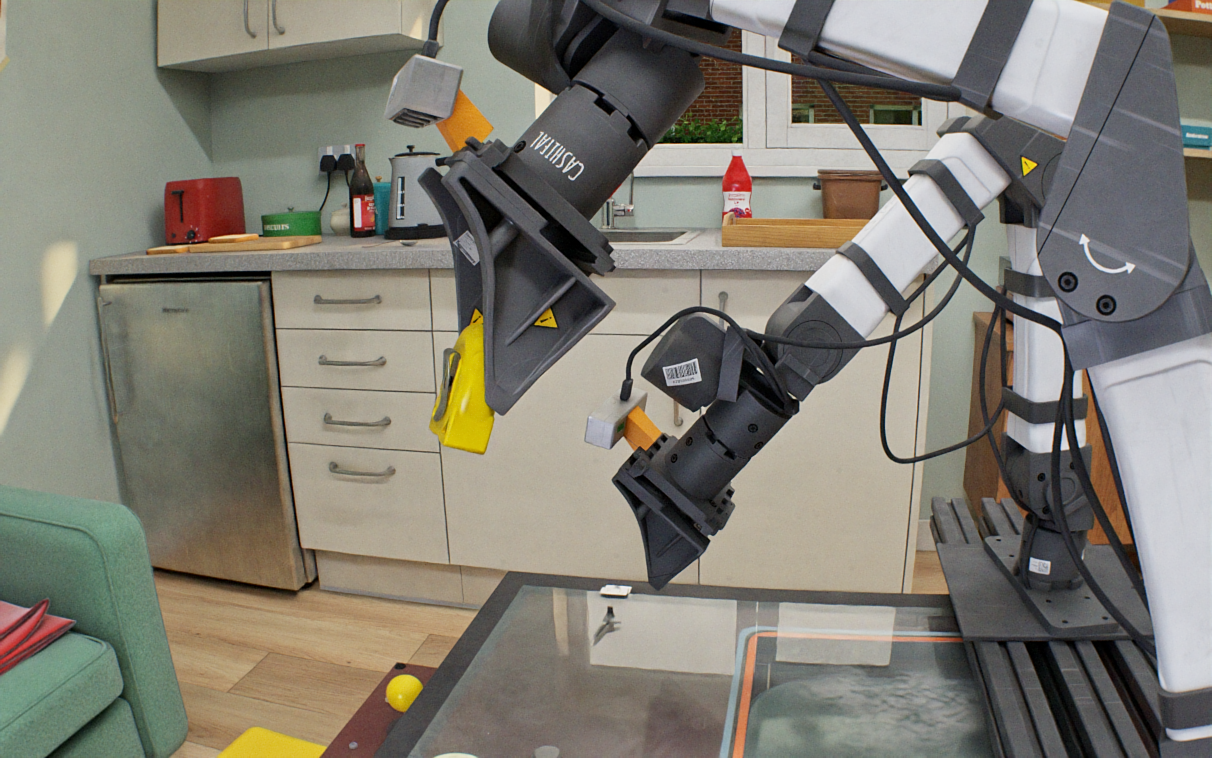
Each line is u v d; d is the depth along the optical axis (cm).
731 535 193.2
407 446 203.7
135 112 223.0
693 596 90.4
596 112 43.7
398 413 202.3
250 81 253.9
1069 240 32.0
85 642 114.5
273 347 204.2
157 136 233.8
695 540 73.8
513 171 41.7
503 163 41.4
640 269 184.6
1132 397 33.1
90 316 211.0
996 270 225.4
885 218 68.9
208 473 212.6
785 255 174.4
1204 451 32.0
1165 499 33.2
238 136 258.5
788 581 193.0
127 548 121.1
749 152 247.9
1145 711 58.5
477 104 242.4
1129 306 31.1
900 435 181.5
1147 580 34.5
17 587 121.3
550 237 46.8
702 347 70.4
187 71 244.4
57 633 112.3
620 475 74.2
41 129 187.6
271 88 253.0
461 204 39.9
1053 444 43.1
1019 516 95.9
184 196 223.4
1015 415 74.7
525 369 43.7
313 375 204.7
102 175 212.1
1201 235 211.5
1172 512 33.1
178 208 224.0
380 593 221.7
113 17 208.5
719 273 181.6
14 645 104.6
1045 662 69.6
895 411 180.6
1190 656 33.1
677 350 69.5
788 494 188.8
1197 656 32.9
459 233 48.7
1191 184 209.3
